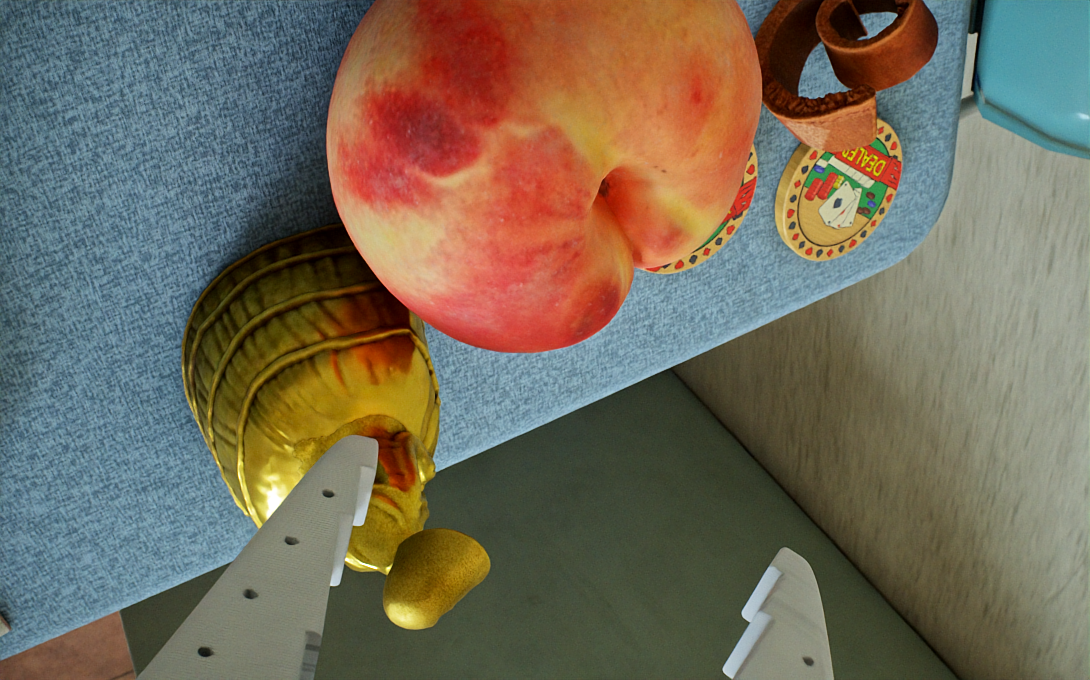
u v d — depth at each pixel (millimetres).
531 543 1000
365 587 976
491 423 339
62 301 251
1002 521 736
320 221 275
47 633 298
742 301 367
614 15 207
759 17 310
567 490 1046
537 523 1018
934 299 725
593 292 222
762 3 308
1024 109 367
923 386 770
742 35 222
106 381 267
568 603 945
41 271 245
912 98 358
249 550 130
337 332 248
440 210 206
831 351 867
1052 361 639
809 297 384
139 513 292
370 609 956
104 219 246
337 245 271
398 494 231
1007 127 377
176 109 242
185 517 301
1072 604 693
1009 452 705
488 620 938
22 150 229
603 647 908
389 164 207
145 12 228
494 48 201
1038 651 744
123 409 274
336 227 277
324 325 249
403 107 204
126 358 267
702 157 221
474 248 209
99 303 256
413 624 217
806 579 157
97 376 265
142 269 258
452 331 233
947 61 357
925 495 814
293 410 240
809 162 342
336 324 249
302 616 124
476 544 219
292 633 122
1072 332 615
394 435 246
